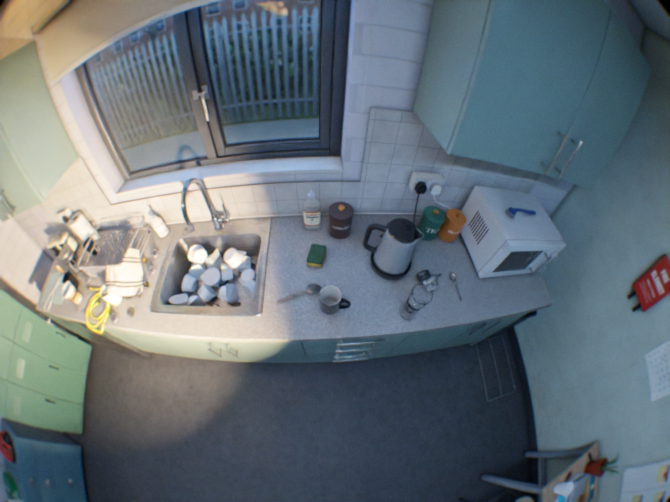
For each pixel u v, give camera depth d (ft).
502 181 3.287
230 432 4.135
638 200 1.603
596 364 2.439
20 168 0.993
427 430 4.287
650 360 1.080
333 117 2.844
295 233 3.587
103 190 2.798
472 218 3.297
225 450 3.858
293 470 3.748
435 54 1.627
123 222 3.450
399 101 2.346
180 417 4.143
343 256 3.375
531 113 1.365
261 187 3.284
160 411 4.122
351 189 3.441
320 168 3.168
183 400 4.408
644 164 1.280
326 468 3.814
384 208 3.802
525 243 2.527
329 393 4.848
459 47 1.254
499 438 3.910
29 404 1.476
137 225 3.579
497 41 0.931
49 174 1.568
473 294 3.068
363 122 2.588
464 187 3.433
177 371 4.807
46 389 2.260
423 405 4.652
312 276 3.173
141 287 2.912
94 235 3.239
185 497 2.887
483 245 3.060
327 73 2.353
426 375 5.080
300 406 4.645
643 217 1.534
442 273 3.262
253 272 3.612
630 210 1.834
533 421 3.796
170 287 3.166
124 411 3.861
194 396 4.513
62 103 1.328
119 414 3.766
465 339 4.511
